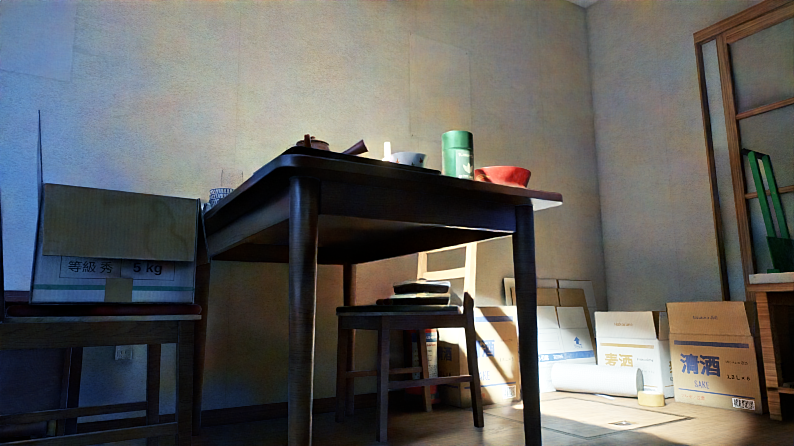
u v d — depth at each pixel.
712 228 2.752
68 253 1.033
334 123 2.452
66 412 1.332
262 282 2.169
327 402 2.234
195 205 1.213
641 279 3.081
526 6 3.276
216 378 2.023
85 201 1.083
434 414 2.164
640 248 3.101
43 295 1.029
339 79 2.500
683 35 2.967
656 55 3.103
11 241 1.753
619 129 3.286
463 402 2.292
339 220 1.562
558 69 3.348
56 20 1.917
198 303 1.897
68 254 1.032
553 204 1.362
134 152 1.988
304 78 2.405
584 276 3.194
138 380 1.886
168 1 2.136
